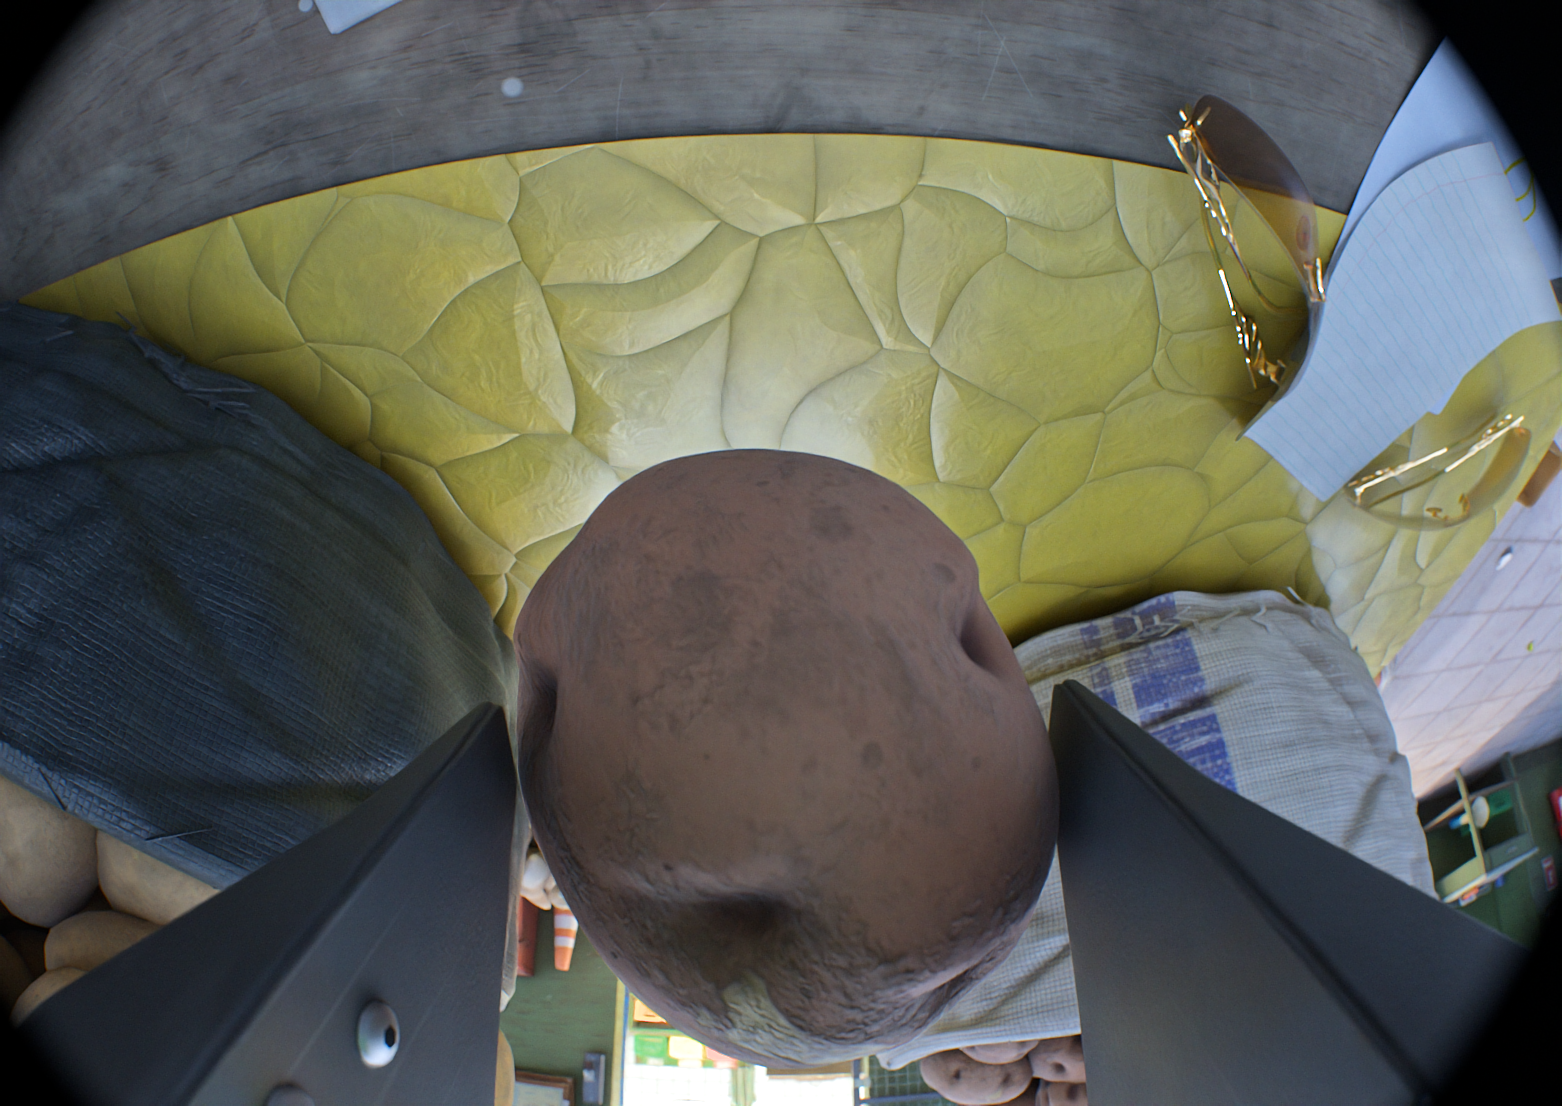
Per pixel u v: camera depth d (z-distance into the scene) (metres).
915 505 0.083
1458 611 1.849
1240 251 0.256
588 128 0.237
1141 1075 0.058
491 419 0.339
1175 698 0.361
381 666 0.297
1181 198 0.243
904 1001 0.068
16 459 0.195
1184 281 0.271
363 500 0.324
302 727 0.246
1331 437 0.327
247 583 0.245
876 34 0.209
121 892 0.194
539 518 0.390
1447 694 2.339
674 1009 0.074
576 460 0.359
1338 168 0.217
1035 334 0.299
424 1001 0.062
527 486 0.372
